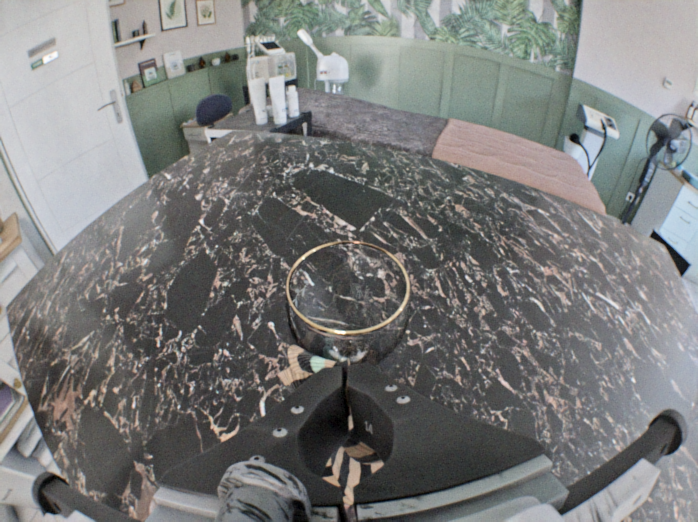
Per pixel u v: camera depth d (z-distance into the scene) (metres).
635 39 0.836
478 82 1.895
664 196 1.189
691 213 0.973
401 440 0.058
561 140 1.757
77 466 0.135
